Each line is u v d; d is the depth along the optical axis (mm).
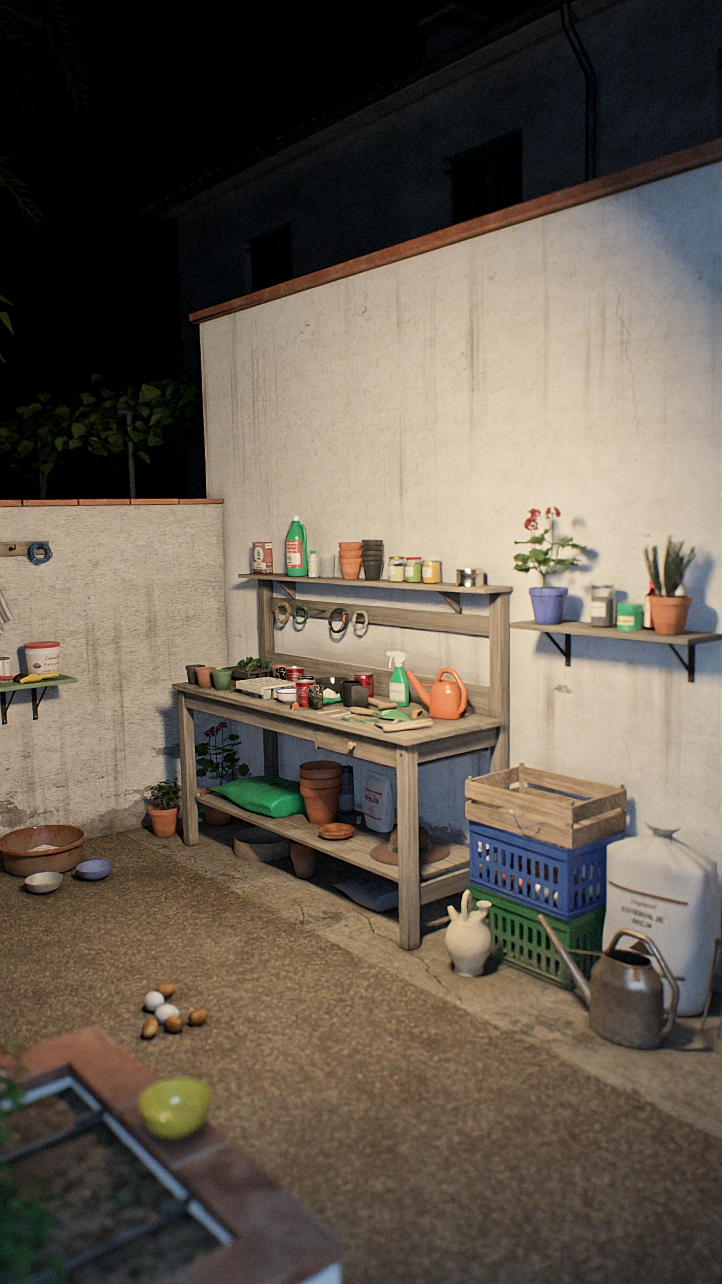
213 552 5740
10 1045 3278
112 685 5416
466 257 4126
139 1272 1765
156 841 5337
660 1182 2539
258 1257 1711
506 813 3715
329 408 4921
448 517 4354
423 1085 3001
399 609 4617
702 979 3336
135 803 5562
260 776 5292
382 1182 2566
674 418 3454
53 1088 2337
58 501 5117
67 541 5188
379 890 4385
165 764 5658
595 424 3711
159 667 5583
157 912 4370
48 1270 1771
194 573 5673
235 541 5691
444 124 9547
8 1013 3493
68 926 4237
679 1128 2760
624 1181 2547
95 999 3585
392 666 4739
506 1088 2975
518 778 4056
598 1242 2335
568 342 3769
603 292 3628
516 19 8202
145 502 5422
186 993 3617
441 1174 2592
